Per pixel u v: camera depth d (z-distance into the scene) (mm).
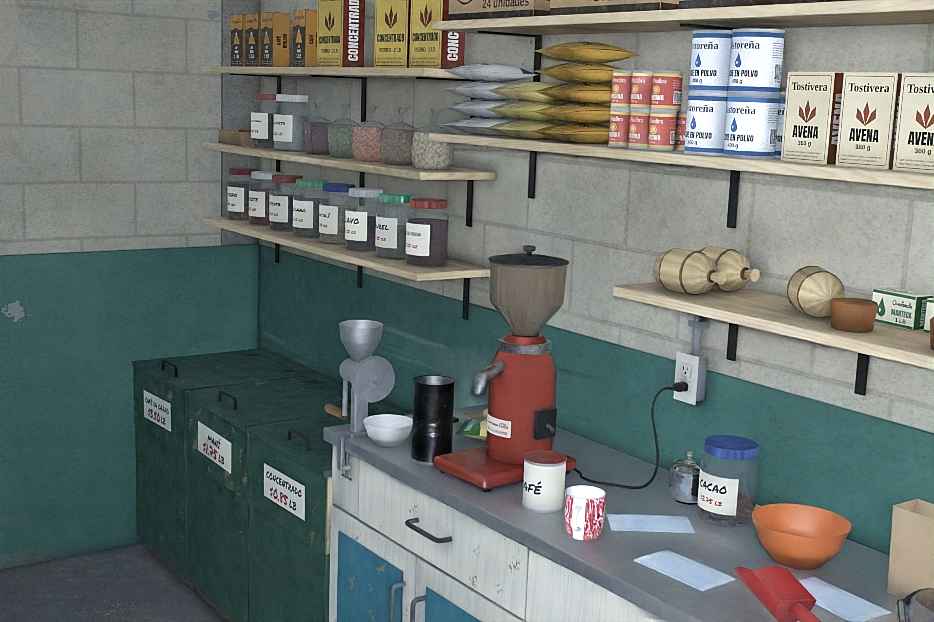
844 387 2470
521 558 2508
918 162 2060
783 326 2245
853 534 2478
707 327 2764
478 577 2644
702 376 2773
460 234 3566
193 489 4039
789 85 2274
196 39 4416
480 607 2646
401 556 2909
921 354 2011
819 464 2537
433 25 3123
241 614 3783
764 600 2056
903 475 2369
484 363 3512
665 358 2896
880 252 2376
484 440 3067
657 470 2895
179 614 4011
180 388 4046
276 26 4124
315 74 3729
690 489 2634
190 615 4007
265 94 4181
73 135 4214
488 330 3484
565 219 3163
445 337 3671
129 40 4273
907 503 2210
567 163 3140
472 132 3119
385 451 2963
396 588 2932
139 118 4341
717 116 2412
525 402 2748
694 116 2432
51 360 4301
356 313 4112
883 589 2229
